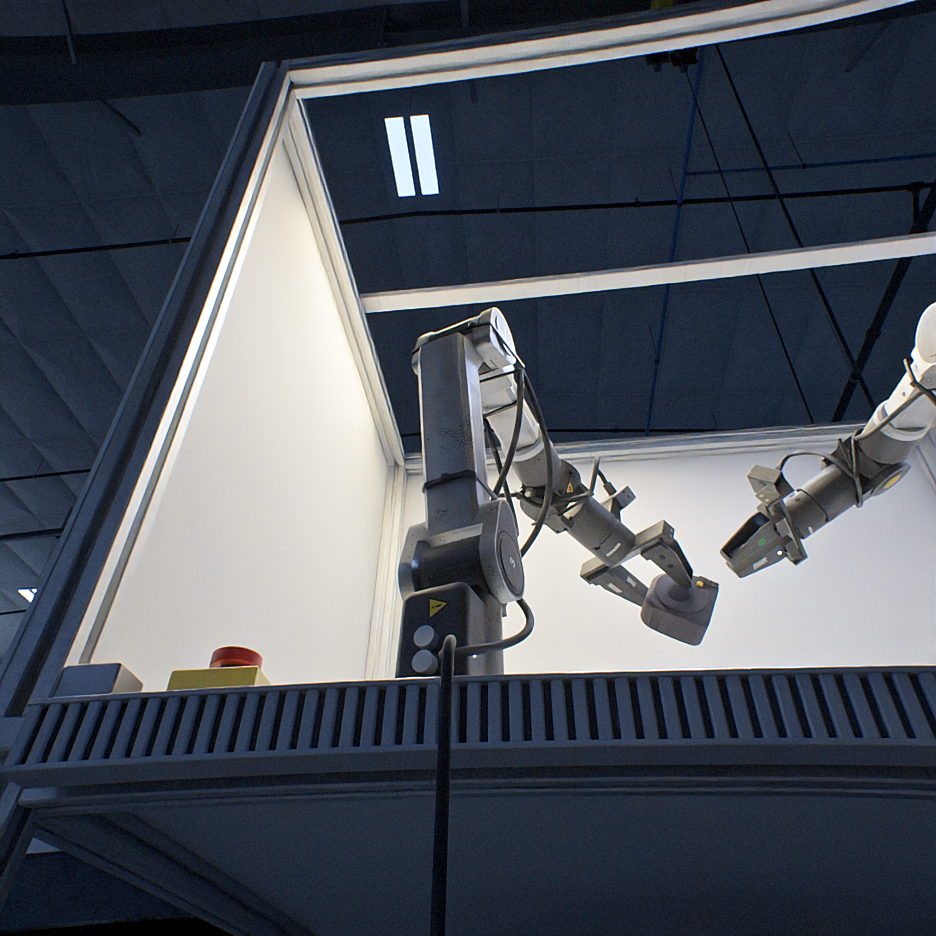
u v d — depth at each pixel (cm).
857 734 41.2
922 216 619.1
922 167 691.7
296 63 115.0
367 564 155.3
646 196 731.4
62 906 148.7
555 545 166.3
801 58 632.2
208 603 83.8
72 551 59.8
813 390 900.1
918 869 67.3
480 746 42.7
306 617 115.7
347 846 68.4
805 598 151.3
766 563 102.1
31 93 616.6
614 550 97.2
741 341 853.8
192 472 82.0
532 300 836.4
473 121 692.6
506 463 70.8
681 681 43.9
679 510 168.3
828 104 656.7
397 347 898.1
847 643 144.5
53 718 47.5
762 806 57.0
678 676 44.0
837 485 97.7
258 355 103.3
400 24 632.3
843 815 57.8
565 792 46.6
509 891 80.9
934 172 694.6
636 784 45.1
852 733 41.0
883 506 162.7
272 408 107.0
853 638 145.0
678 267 142.5
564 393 941.2
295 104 117.0
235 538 91.8
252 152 98.8
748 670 43.6
